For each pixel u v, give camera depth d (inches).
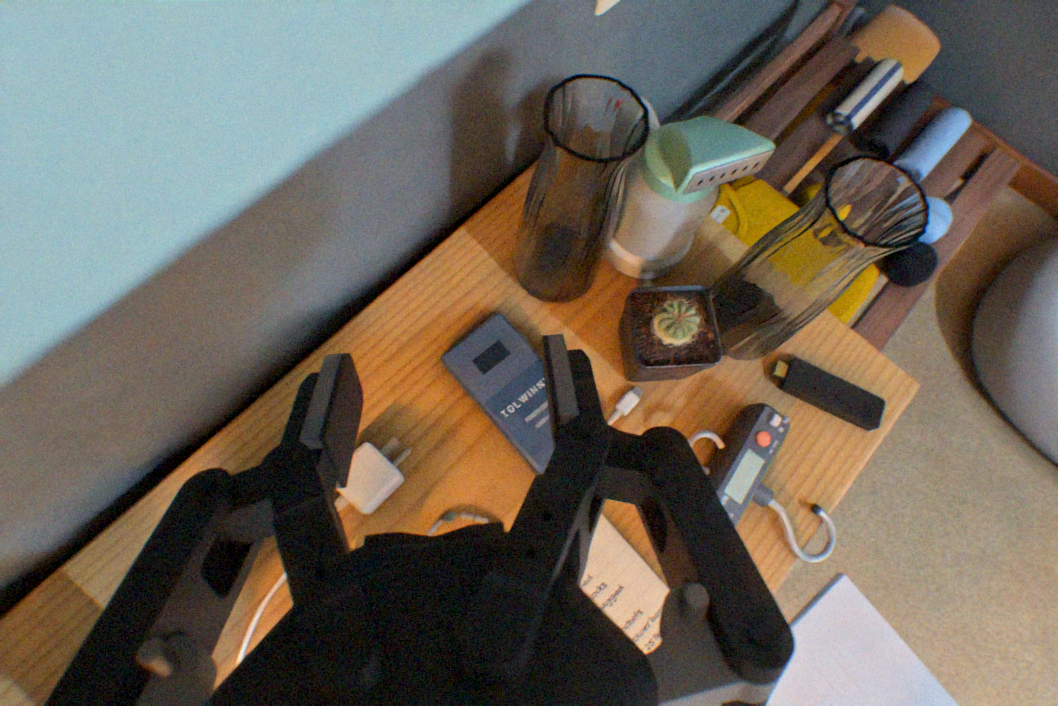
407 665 4.25
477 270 21.33
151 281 12.94
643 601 18.01
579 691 4.06
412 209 19.66
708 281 22.02
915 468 51.74
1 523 14.83
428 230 21.71
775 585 18.71
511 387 19.33
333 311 20.48
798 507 19.57
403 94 15.05
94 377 13.69
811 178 36.61
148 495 17.94
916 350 55.52
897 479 51.27
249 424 18.87
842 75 41.59
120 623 4.56
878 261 35.07
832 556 48.64
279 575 17.53
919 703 19.33
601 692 4.04
